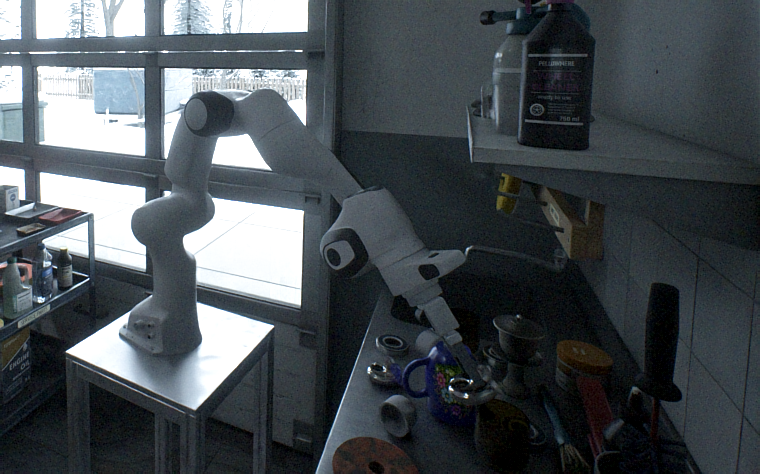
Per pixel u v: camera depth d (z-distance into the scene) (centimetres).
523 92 71.4
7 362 192.1
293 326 185.1
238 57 188.1
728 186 58.9
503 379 98.6
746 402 59.5
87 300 232.1
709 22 73.7
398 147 168.7
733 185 58.7
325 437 177.7
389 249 78.7
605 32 126.5
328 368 176.6
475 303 151.0
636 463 57.2
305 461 185.1
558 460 79.6
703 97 74.4
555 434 82.6
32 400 189.8
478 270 159.4
